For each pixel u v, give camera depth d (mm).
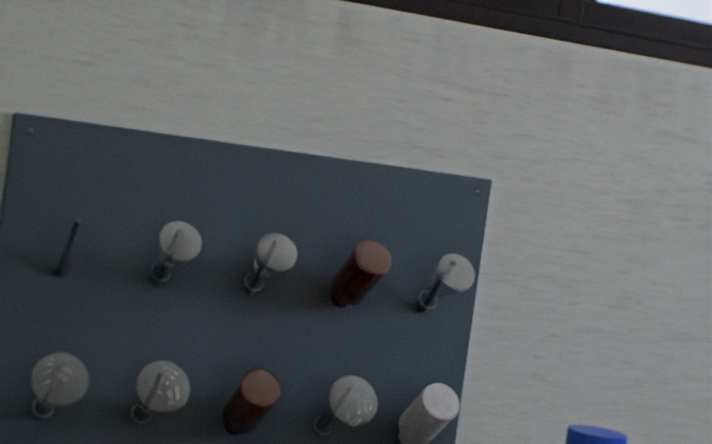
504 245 1887
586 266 1935
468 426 1890
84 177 1666
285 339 1772
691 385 2012
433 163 1841
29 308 1656
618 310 1959
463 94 1848
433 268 1837
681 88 1966
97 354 1689
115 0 1676
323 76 1777
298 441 1790
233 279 1742
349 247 1793
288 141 1767
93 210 1673
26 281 1652
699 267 2000
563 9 1902
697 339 2009
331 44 1777
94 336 1686
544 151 1897
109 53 1679
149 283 1704
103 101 1681
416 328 1836
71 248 1627
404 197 1815
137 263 1697
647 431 1991
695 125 1979
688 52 1970
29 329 1658
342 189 1783
